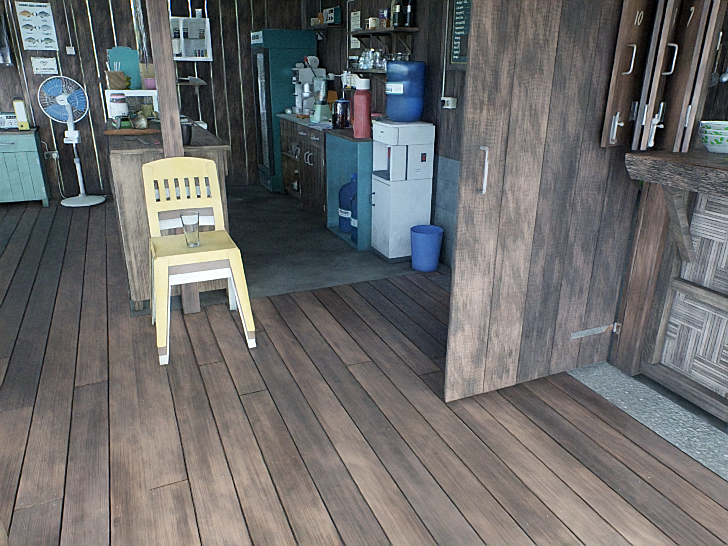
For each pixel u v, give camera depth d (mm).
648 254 2421
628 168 2129
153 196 2783
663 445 2136
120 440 2123
